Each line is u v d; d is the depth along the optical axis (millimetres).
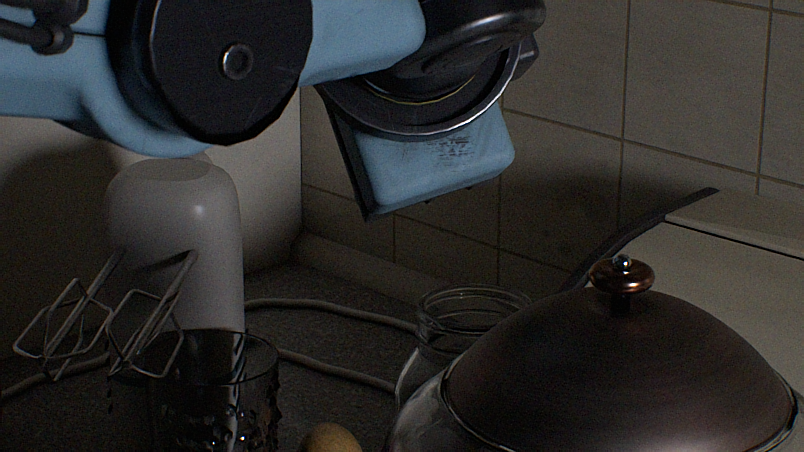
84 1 387
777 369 907
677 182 1187
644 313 590
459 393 593
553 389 566
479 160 579
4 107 399
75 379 1249
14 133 1245
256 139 1413
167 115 395
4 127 1238
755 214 1044
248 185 1418
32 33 380
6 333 1281
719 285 968
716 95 1148
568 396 563
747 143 1140
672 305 597
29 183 1264
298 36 410
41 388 1235
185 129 418
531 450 561
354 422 1185
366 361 1277
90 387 1237
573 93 1232
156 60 387
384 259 1410
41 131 1261
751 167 1142
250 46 402
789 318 932
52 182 1278
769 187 1137
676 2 1153
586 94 1224
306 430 1174
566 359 572
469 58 488
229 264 1083
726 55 1135
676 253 1001
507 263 1316
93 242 1318
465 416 584
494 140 580
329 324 1340
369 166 575
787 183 1126
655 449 553
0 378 1251
